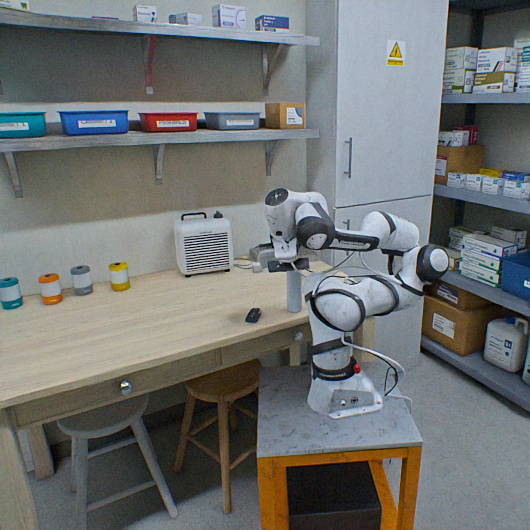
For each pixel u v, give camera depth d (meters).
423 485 1.683
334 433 1.183
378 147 1.929
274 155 1.949
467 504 1.596
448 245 2.735
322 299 1.160
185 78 1.670
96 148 1.576
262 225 2.011
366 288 1.194
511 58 1.918
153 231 1.761
